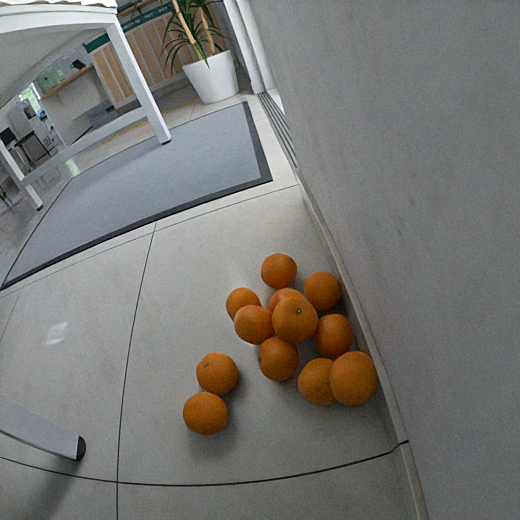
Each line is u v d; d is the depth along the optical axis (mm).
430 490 161
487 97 51
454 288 104
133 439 373
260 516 264
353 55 121
